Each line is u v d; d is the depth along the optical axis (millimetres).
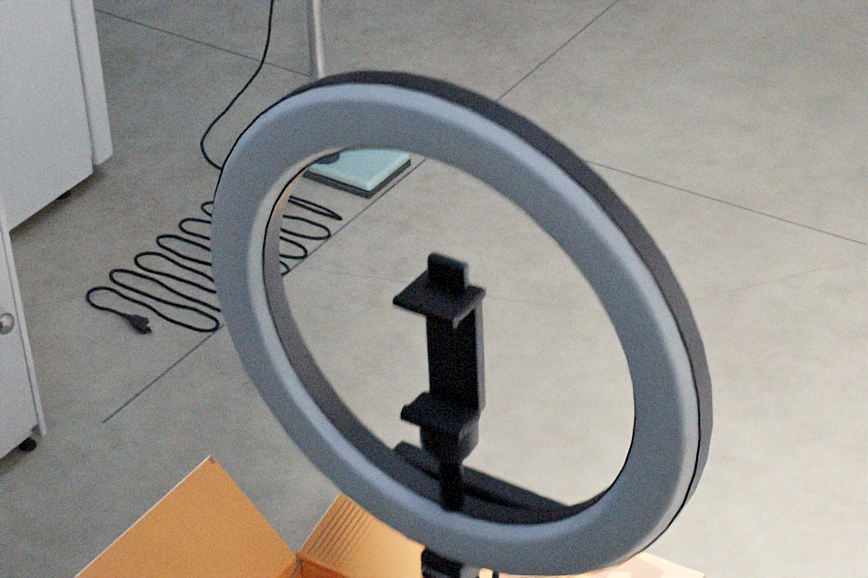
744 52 4091
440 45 4166
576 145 3793
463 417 890
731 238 3492
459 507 922
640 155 3752
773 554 2768
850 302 3304
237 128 3893
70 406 3129
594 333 3262
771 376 3138
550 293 3368
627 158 3744
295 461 2997
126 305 3375
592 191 793
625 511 847
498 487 938
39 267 3483
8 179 3490
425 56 4126
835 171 3672
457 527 918
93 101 3645
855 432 3001
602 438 3021
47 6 3478
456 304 859
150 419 3096
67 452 3026
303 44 4191
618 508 849
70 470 2987
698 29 4187
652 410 812
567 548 879
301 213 3616
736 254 3448
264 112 894
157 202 3663
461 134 808
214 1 4382
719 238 3494
